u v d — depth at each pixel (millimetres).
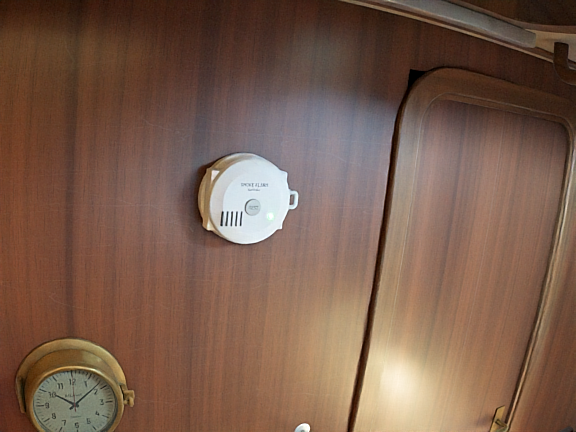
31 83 637
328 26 819
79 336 741
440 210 1019
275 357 910
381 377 1033
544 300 1252
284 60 798
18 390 693
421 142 947
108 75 684
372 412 1036
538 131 1116
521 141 1094
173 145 750
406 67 904
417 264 1021
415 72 1990
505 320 1205
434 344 1100
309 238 888
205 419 873
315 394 972
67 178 689
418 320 1059
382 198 940
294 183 853
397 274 979
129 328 776
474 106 1006
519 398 1304
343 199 902
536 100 1067
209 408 872
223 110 772
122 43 682
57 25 634
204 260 810
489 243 1111
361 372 1004
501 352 1230
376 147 911
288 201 808
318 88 835
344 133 875
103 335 759
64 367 680
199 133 763
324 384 976
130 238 749
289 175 846
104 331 759
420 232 1007
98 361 733
